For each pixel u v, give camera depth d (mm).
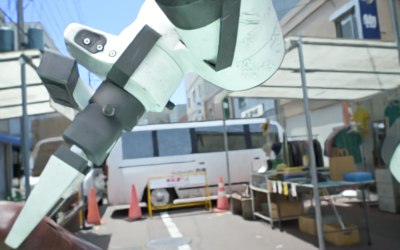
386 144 398
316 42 4071
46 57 348
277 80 5841
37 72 344
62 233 375
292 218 5527
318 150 7371
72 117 5882
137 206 7411
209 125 8717
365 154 7552
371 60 4718
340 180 4399
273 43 371
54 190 331
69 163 331
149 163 8212
